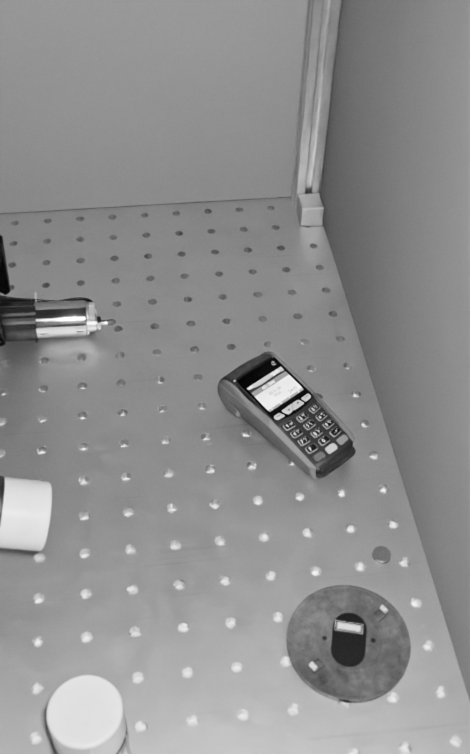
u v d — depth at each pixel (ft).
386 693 3.034
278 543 3.435
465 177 2.723
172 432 3.793
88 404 3.887
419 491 3.428
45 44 4.139
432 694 3.040
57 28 4.092
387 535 3.471
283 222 4.788
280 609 3.246
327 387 3.989
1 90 4.275
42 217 4.768
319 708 2.999
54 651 3.113
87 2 4.023
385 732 2.948
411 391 3.437
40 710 2.969
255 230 4.735
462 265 2.805
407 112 3.228
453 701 3.025
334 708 3.000
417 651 3.147
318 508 3.549
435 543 3.277
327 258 4.594
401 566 3.379
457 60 2.710
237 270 4.513
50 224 4.729
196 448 3.738
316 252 4.624
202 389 3.963
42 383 3.963
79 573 3.325
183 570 3.345
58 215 4.782
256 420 3.704
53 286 4.398
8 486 2.542
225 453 3.724
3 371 4.006
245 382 3.742
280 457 3.717
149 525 3.476
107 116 4.447
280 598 3.276
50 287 4.393
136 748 2.893
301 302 4.363
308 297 4.389
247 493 3.590
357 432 3.818
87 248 4.601
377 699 3.025
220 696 3.019
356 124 3.947
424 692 3.045
